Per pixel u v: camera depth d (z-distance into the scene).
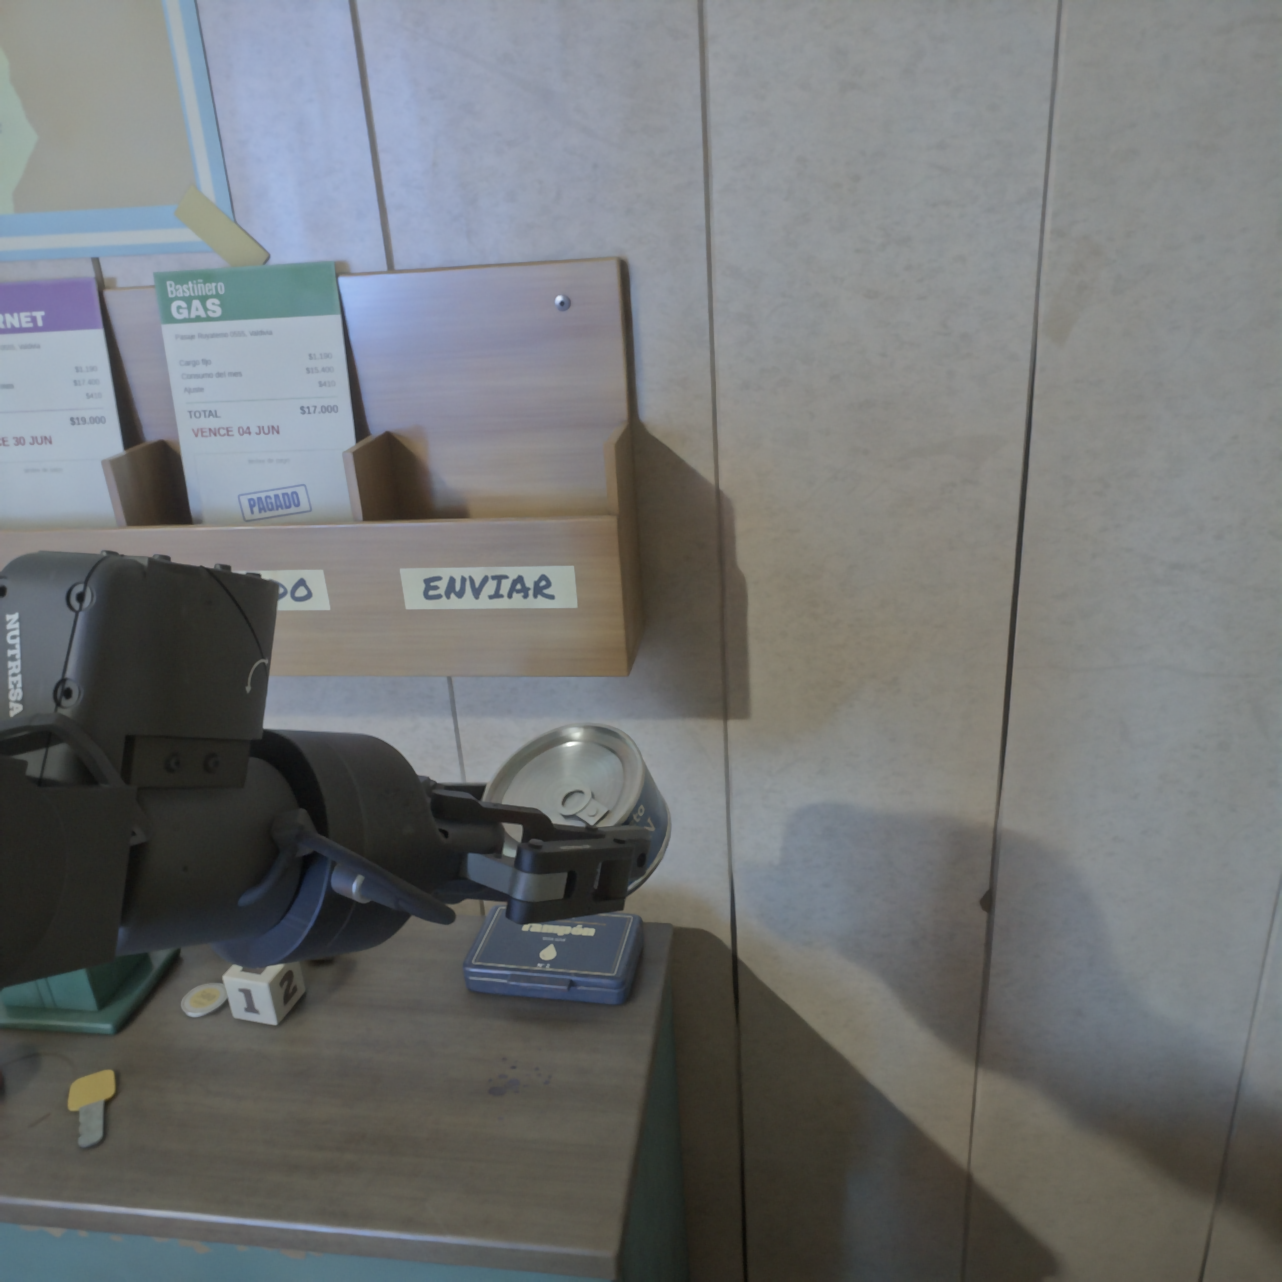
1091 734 0.590
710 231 0.519
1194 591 0.551
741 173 0.505
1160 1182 0.707
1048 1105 0.695
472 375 0.553
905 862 0.640
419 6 0.497
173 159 0.540
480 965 0.601
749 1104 0.733
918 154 0.491
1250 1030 0.652
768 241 0.515
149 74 0.525
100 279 0.573
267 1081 0.555
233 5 0.509
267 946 0.328
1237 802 0.594
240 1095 0.548
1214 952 0.633
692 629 0.601
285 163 0.534
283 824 0.309
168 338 0.564
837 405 0.541
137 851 0.280
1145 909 0.628
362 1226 0.472
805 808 0.635
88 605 0.264
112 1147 0.522
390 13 0.500
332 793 0.325
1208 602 0.552
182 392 0.571
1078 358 0.515
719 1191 0.770
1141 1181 0.709
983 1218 0.742
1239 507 0.531
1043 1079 0.688
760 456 0.556
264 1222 0.478
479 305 0.538
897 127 0.488
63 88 0.534
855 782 0.624
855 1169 0.742
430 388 0.559
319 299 0.546
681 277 0.527
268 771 0.328
